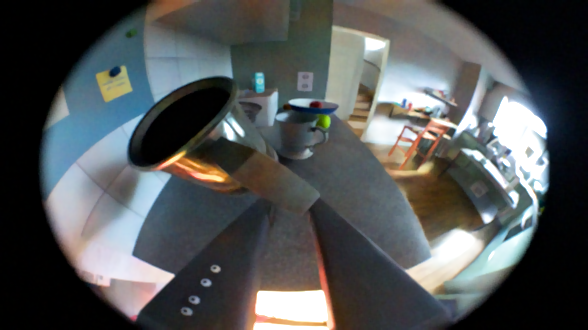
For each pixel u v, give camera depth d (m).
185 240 0.184
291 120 0.385
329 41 0.483
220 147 0.059
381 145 2.236
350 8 0.502
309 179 0.330
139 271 0.108
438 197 1.244
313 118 0.356
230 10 0.112
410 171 1.667
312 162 0.383
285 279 0.150
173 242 0.174
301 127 0.312
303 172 0.349
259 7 0.121
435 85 1.239
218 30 0.236
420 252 0.161
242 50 0.514
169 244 0.168
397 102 1.514
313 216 0.067
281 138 0.364
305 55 0.570
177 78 0.258
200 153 0.062
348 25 0.760
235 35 0.328
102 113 0.082
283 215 0.250
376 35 0.817
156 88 0.200
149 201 0.225
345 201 0.278
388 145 2.260
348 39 1.576
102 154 0.104
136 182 0.193
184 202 0.254
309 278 0.151
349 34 1.465
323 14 0.313
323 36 0.456
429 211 1.096
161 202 0.244
